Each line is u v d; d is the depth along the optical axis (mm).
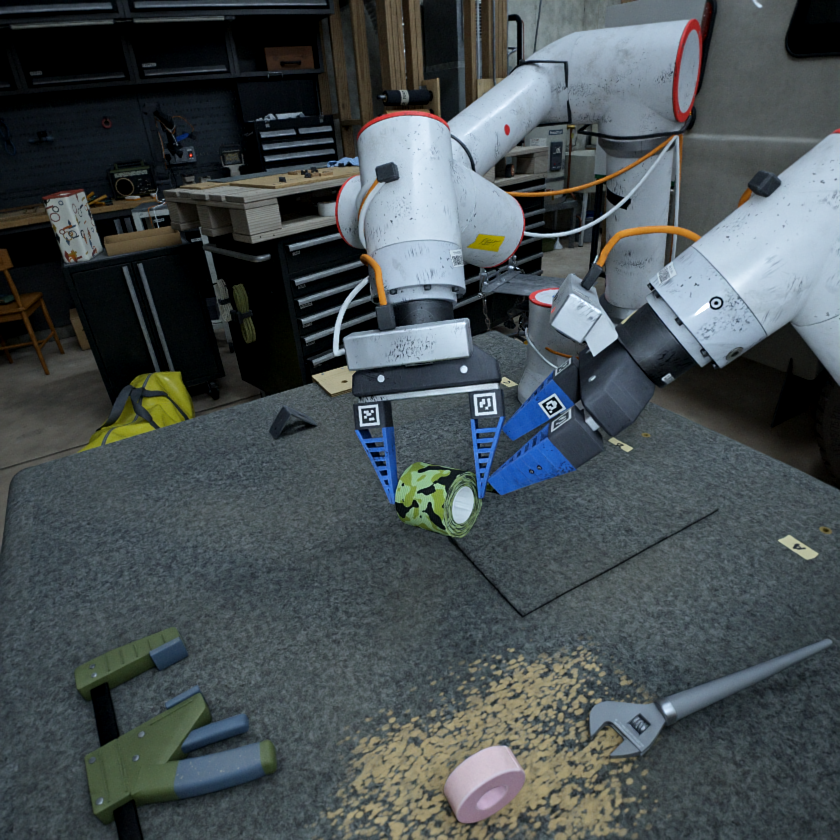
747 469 884
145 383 2467
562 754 517
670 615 648
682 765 499
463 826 469
